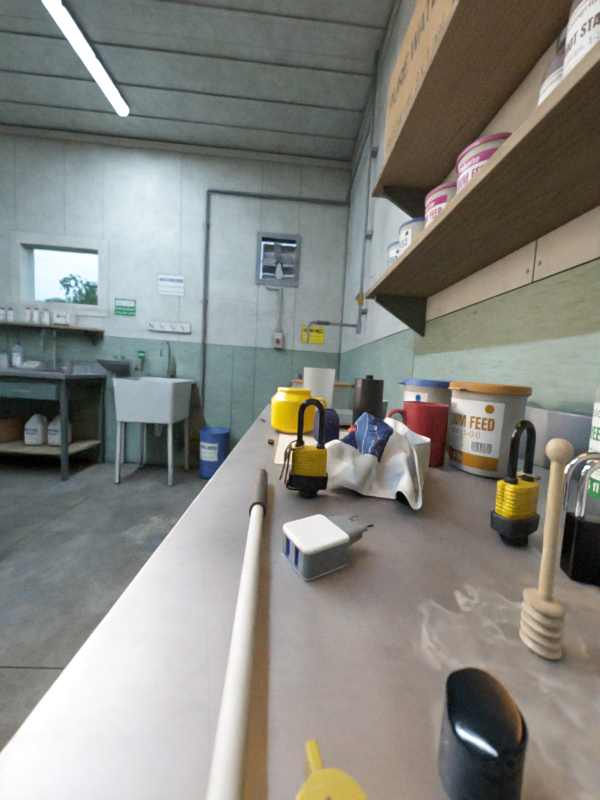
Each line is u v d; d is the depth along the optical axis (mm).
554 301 584
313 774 99
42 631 1211
